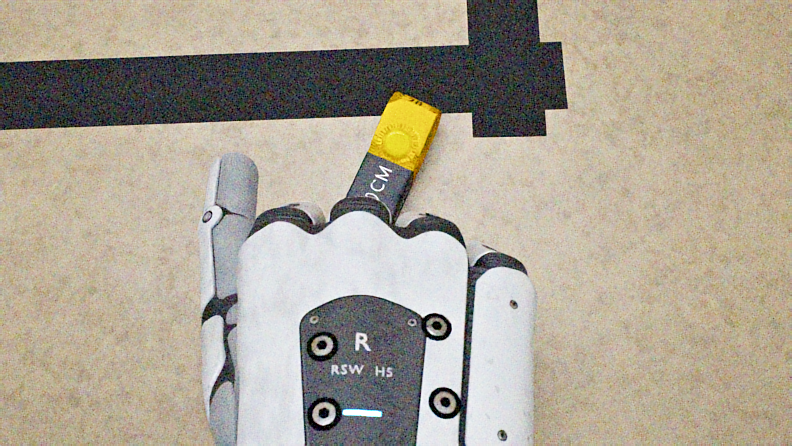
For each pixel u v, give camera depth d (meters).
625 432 0.273
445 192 0.295
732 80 0.305
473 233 0.291
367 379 0.149
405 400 0.147
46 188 0.296
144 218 0.293
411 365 0.152
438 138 0.300
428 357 0.154
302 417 0.144
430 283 0.167
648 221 0.291
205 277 0.194
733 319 0.282
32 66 0.308
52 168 0.298
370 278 0.166
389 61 0.308
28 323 0.284
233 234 0.201
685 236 0.290
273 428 0.142
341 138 0.300
